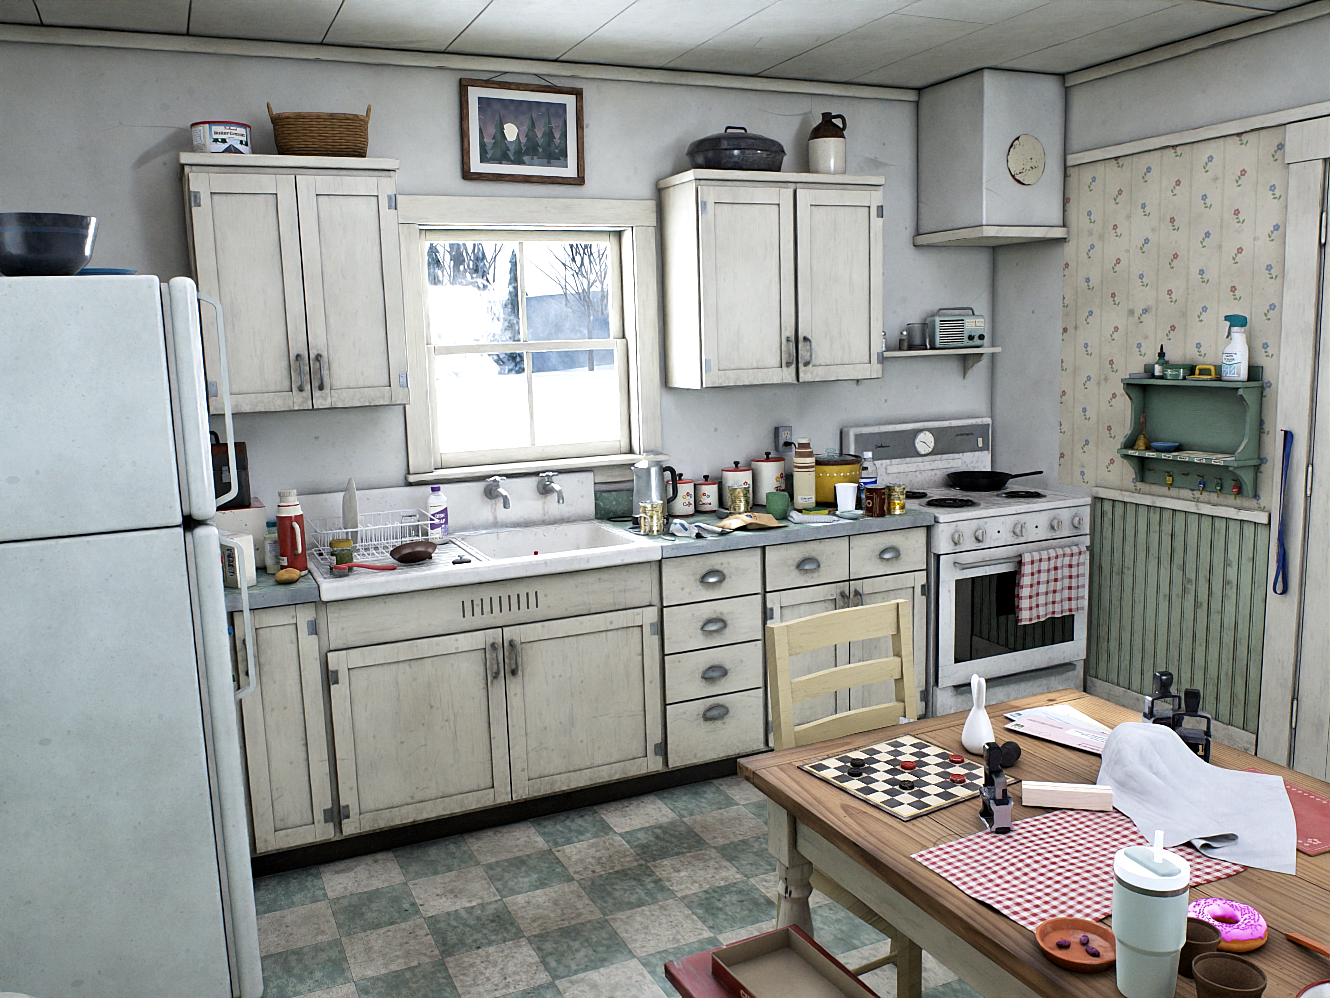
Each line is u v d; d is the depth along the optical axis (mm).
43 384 2159
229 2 3073
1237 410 3755
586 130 3965
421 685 3361
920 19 3481
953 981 2675
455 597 3382
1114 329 4226
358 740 3301
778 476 4291
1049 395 4573
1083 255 4332
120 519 2248
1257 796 1928
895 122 4506
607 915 3037
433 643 3352
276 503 3683
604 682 3620
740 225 3923
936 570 4104
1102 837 1808
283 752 3212
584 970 2775
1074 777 2054
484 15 3293
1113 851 1757
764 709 3912
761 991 1914
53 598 2215
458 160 3788
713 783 3906
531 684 3512
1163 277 3996
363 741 3308
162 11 3132
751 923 2972
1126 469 4236
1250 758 2111
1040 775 2069
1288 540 3616
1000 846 1790
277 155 3257
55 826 2270
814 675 2500
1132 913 1344
